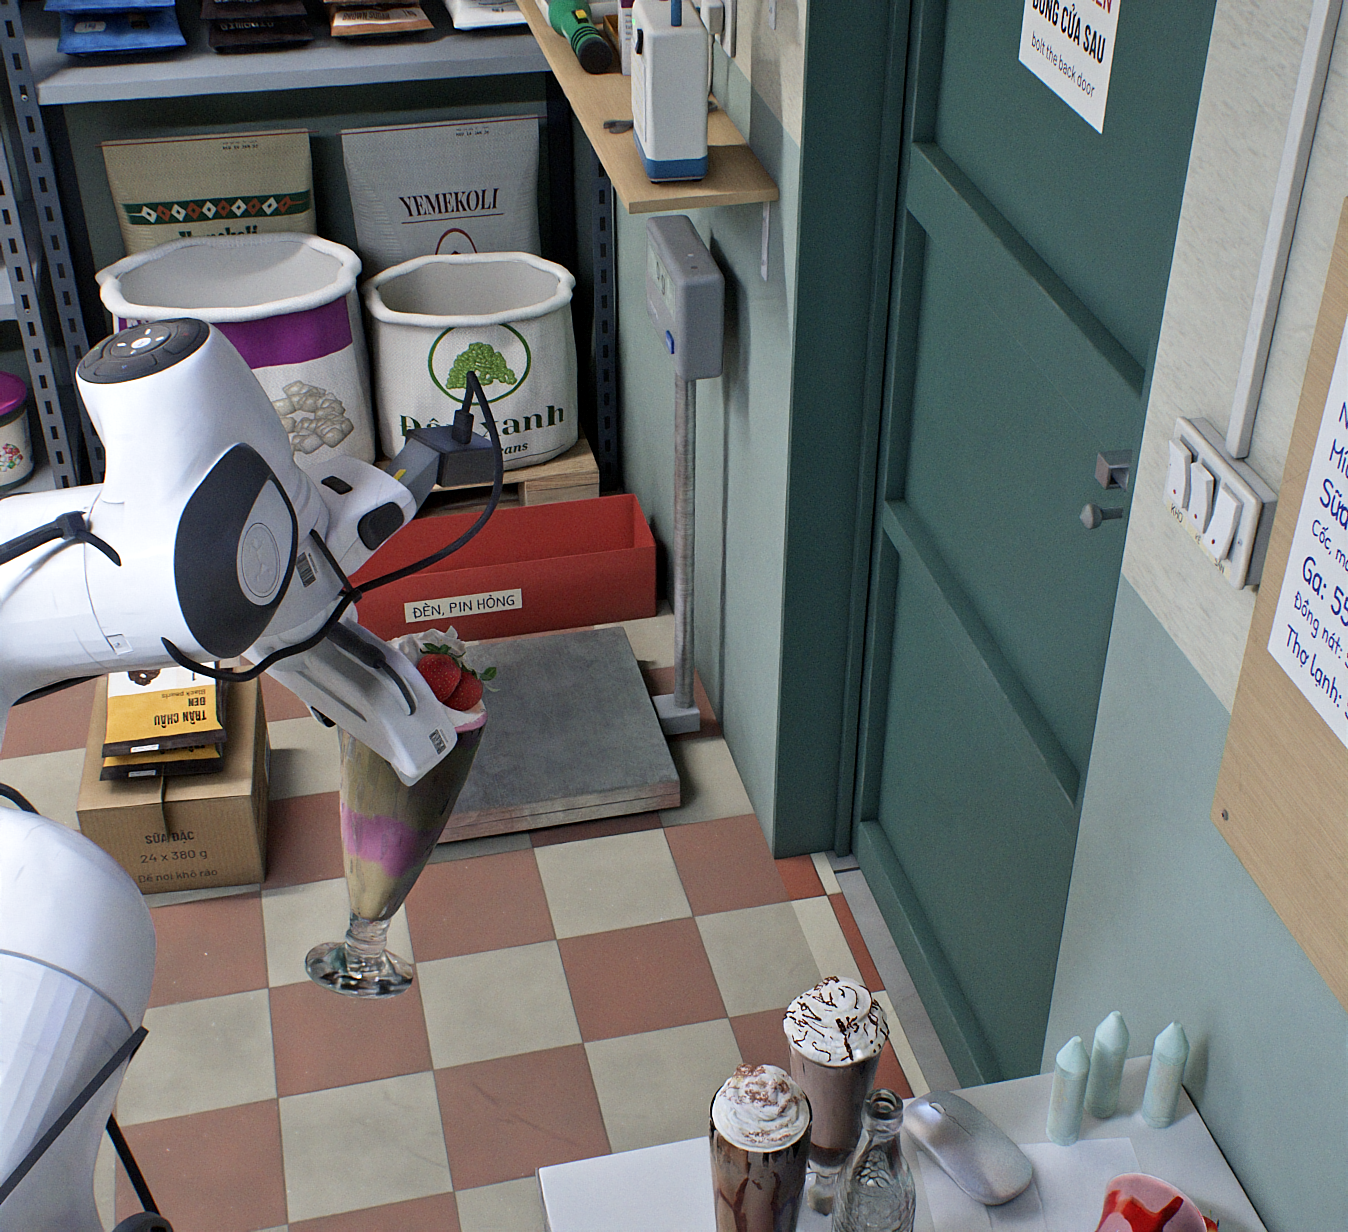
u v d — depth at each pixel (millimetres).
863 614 2649
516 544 3468
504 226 3632
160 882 2822
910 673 2594
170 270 3466
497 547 3463
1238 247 1292
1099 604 1950
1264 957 1393
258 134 3511
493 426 1116
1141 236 1751
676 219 2717
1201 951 1494
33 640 952
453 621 3318
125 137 3600
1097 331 1842
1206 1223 1394
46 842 805
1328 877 1264
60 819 2968
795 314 2379
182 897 2829
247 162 3528
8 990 755
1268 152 1240
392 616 3282
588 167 3657
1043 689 2130
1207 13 1293
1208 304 1343
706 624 3155
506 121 3588
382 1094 2531
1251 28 1241
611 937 2767
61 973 770
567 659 3176
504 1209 2385
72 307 3296
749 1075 1213
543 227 3896
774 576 2662
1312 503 1219
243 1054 2586
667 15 2308
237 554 944
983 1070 2452
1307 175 1198
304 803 3001
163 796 2740
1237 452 1312
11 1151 731
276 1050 2592
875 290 2361
